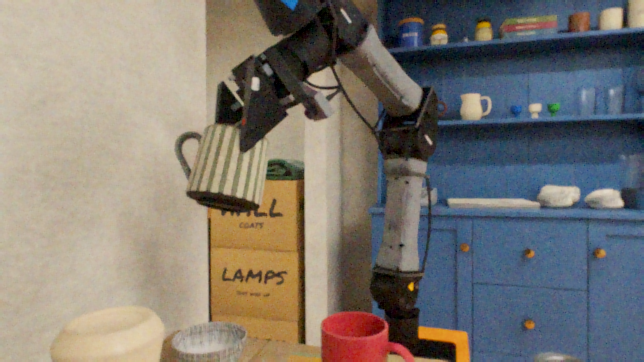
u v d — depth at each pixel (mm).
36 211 457
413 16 1941
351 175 2052
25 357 444
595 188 1740
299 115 2125
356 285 2051
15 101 434
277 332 1812
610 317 1380
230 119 501
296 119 2130
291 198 1785
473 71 1870
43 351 464
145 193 632
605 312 1377
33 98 454
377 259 674
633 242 1359
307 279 1754
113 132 568
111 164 564
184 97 733
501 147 1840
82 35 518
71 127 502
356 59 590
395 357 583
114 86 570
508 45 1705
